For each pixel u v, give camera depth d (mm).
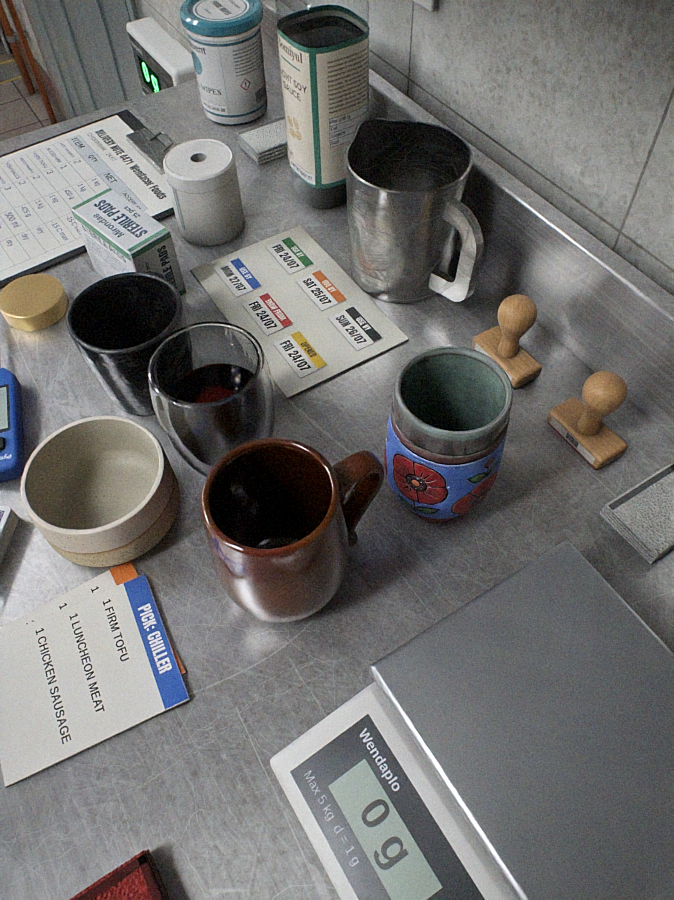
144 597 493
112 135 838
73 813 419
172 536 526
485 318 652
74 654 470
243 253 709
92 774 431
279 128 816
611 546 513
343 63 629
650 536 499
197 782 427
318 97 645
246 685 461
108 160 808
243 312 660
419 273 634
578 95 540
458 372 474
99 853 406
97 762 435
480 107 642
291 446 426
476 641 418
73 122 865
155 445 502
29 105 2609
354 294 671
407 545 518
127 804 421
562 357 622
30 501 486
